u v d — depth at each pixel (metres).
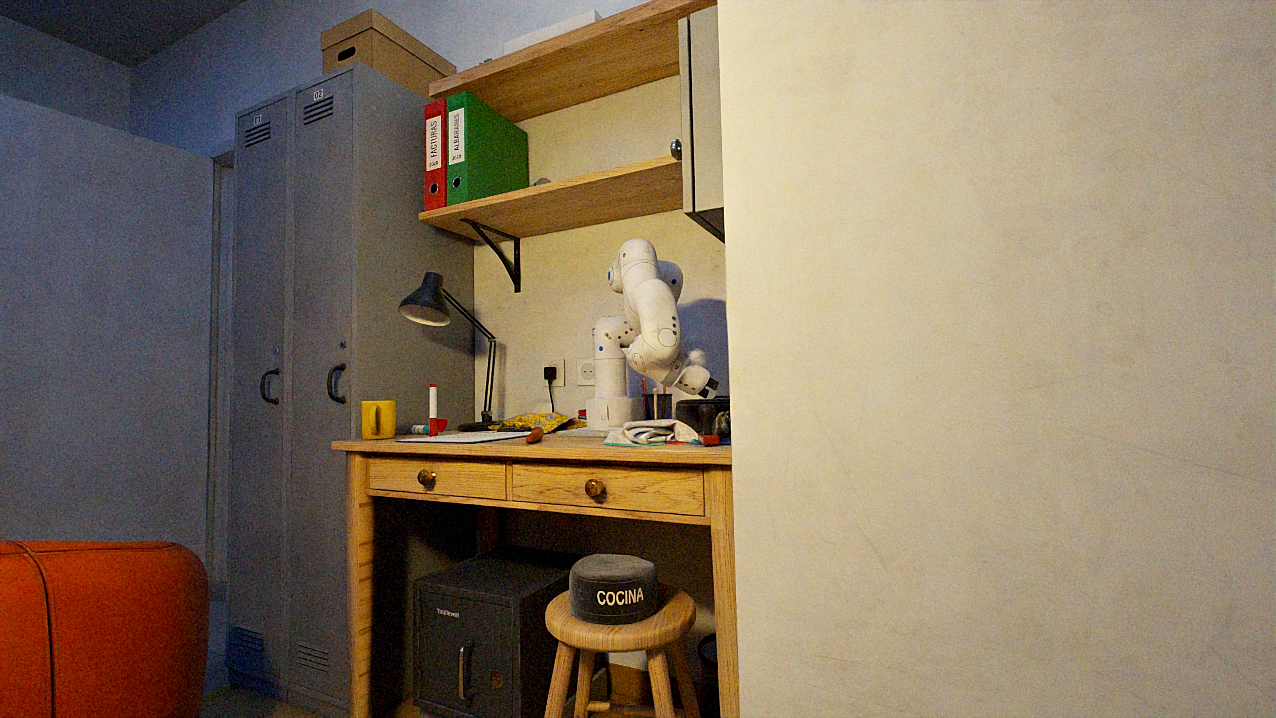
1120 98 0.547
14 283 2.090
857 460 0.642
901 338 0.627
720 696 0.924
